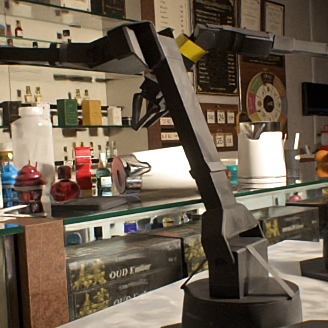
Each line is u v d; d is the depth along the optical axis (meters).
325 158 2.451
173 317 0.786
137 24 0.650
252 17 4.021
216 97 3.748
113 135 3.016
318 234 1.633
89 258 1.011
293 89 4.487
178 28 3.433
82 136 2.907
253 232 0.695
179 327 0.719
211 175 0.643
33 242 0.874
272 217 1.454
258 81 4.037
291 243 1.306
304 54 0.993
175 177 1.287
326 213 1.687
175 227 1.341
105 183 1.482
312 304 0.825
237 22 3.903
